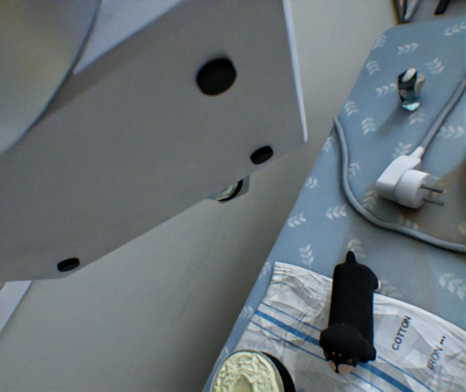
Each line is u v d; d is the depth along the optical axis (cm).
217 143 6.9
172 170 7.1
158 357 50.6
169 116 5.3
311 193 41.9
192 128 6.0
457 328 27.3
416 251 31.9
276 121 7.2
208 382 38.7
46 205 6.1
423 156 35.6
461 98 36.0
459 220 30.9
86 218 7.4
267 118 6.9
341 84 67.9
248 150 7.9
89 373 42.9
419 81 35.0
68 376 40.9
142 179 6.9
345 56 66.5
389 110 40.7
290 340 35.0
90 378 43.2
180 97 5.0
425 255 31.3
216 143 6.9
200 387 59.5
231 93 5.5
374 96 42.9
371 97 43.1
